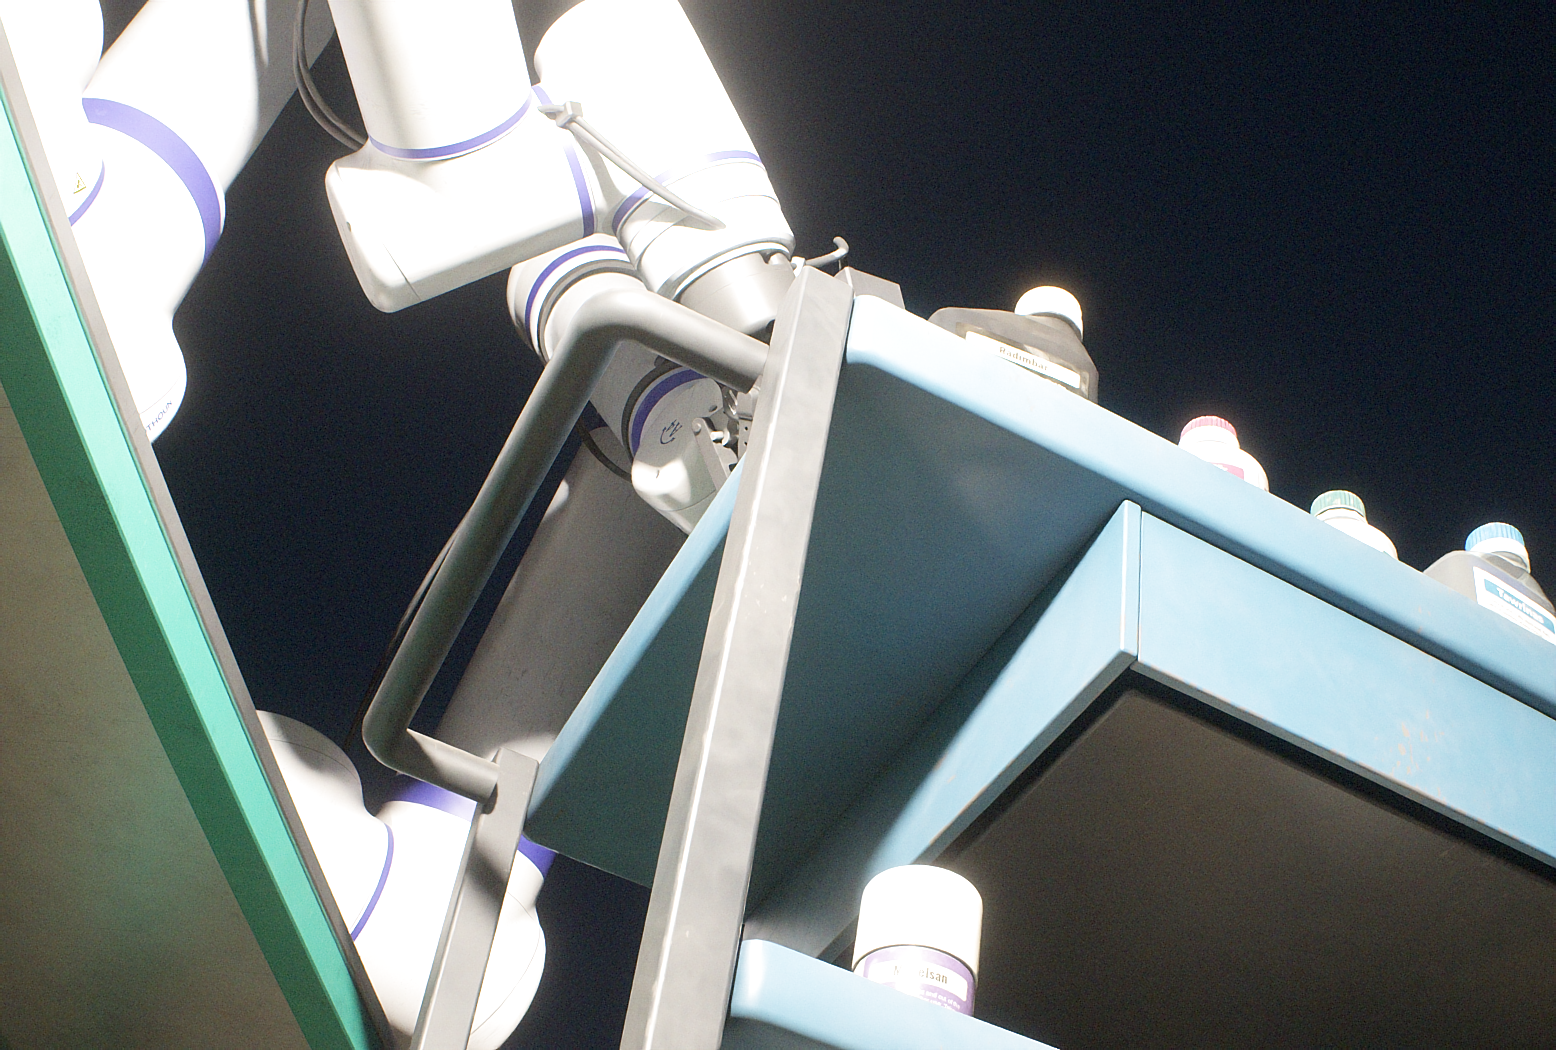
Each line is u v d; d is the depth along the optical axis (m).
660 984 0.678
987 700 1.032
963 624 1.047
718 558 1.026
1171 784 0.985
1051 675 0.965
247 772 1.117
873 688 1.094
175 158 1.175
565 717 1.714
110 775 1.160
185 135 1.186
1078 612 0.964
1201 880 1.045
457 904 1.162
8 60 0.772
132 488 0.946
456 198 1.114
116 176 1.134
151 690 1.034
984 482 0.966
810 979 0.709
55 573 1.020
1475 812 0.974
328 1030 1.302
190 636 1.028
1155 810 1.002
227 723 1.084
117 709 1.108
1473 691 1.028
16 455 0.951
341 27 1.039
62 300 0.855
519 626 1.726
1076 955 1.111
